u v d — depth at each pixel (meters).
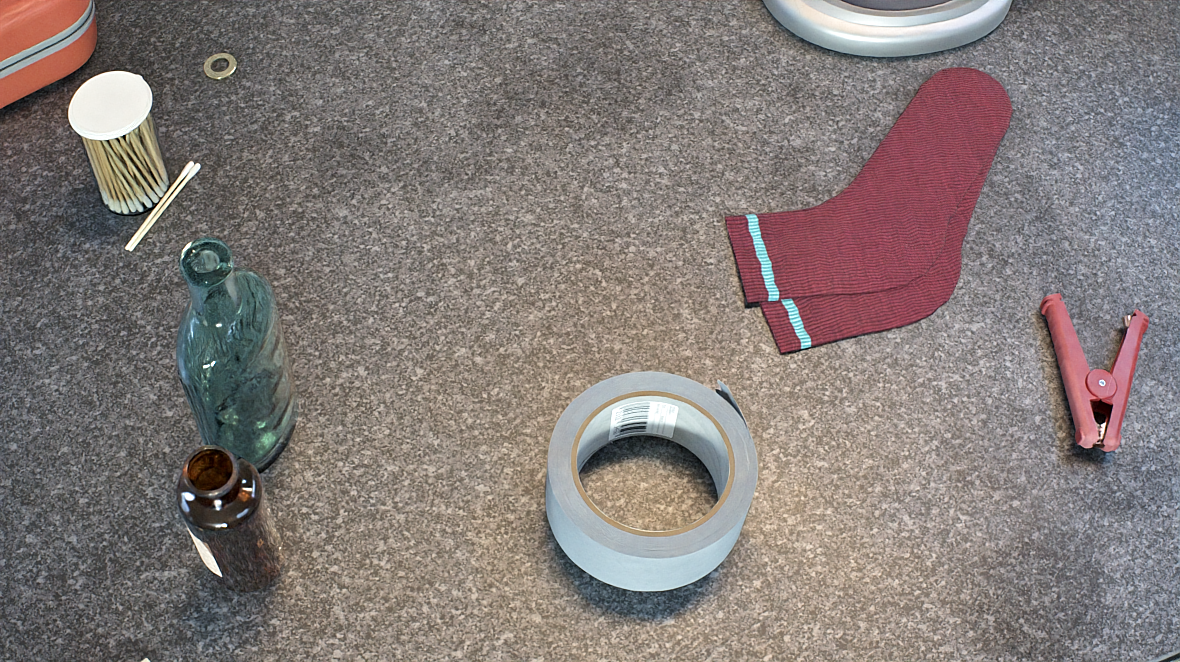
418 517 0.769
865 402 0.823
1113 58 0.994
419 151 0.907
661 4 0.991
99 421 0.789
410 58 0.951
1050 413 0.825
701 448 0.788
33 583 0.731
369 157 0.903
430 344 0.830
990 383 0.834
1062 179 0.926
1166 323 0.866
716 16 0.987
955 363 0.841
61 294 0.834
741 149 0.922
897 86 0.961
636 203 0.893
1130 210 0.915
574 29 0.973
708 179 0.907
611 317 0.846
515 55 0.957
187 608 0.731
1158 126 0.960
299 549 0.755
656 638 0.738
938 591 0.759
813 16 0.964
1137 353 0.836
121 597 0.731
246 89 0.930
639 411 0.780
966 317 0.860
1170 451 0.814
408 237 0.870
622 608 0.747
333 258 0.859
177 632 0.723
